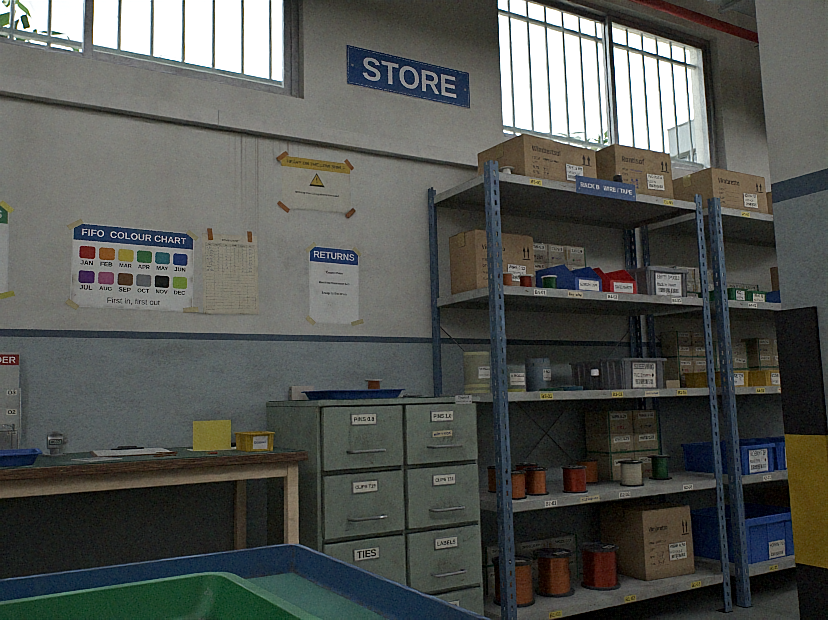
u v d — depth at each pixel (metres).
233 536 2.727
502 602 2.744
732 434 3.432
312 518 2.422
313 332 2.975
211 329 2.775
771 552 3.560
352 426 2.466
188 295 2.745
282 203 2.968
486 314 3.405
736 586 3.385
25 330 2.470
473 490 2.670
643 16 4.214
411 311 3.211
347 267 3.081
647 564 3.217
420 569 2.529
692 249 4.154
